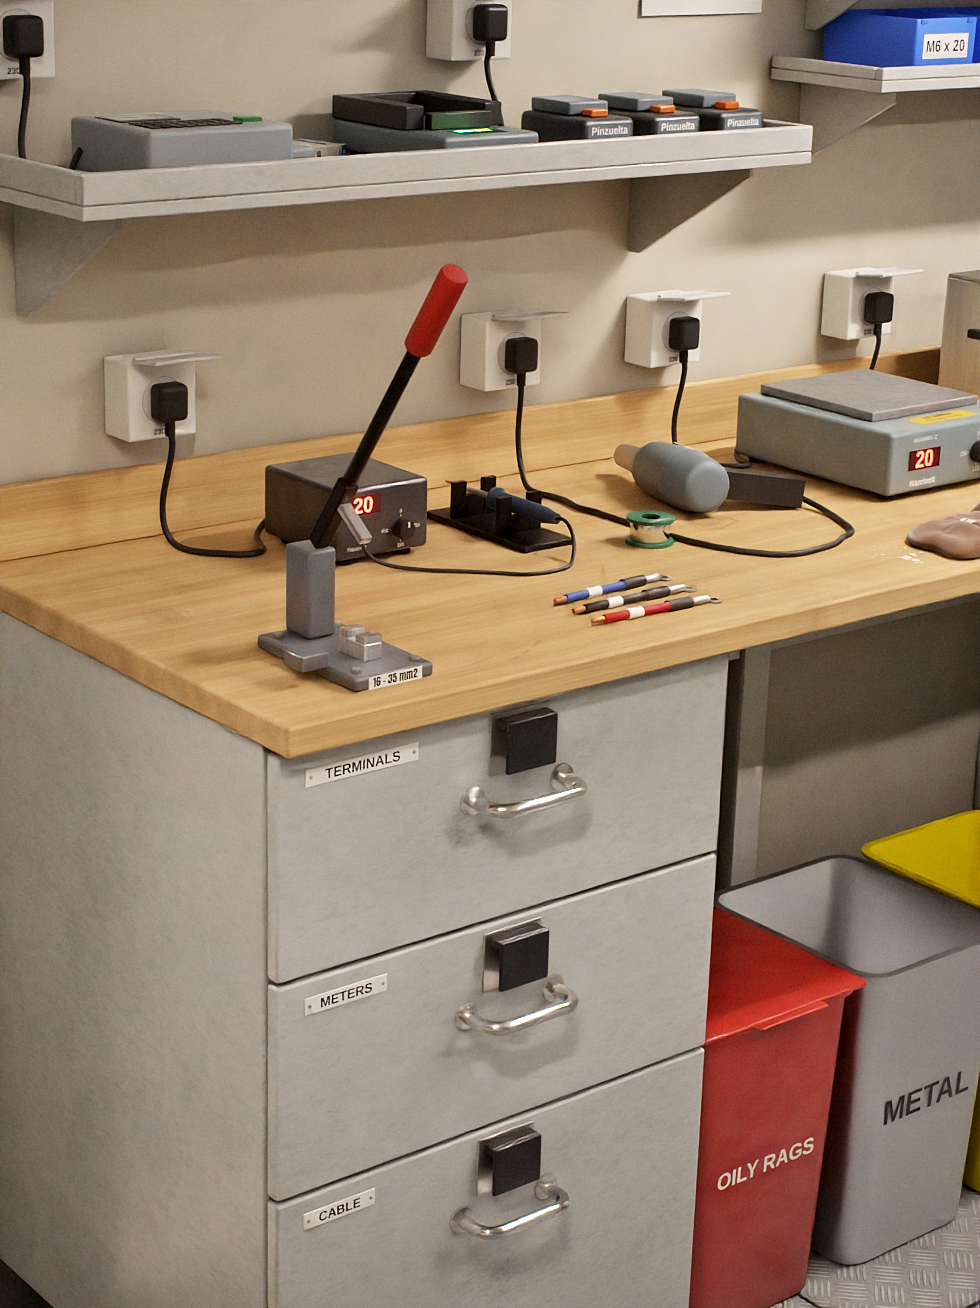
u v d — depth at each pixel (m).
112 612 2.442
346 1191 2.364
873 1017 2.886
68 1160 2.641
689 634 2.429
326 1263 2.373
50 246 2.466
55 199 2.329
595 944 2.493
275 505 2.674
